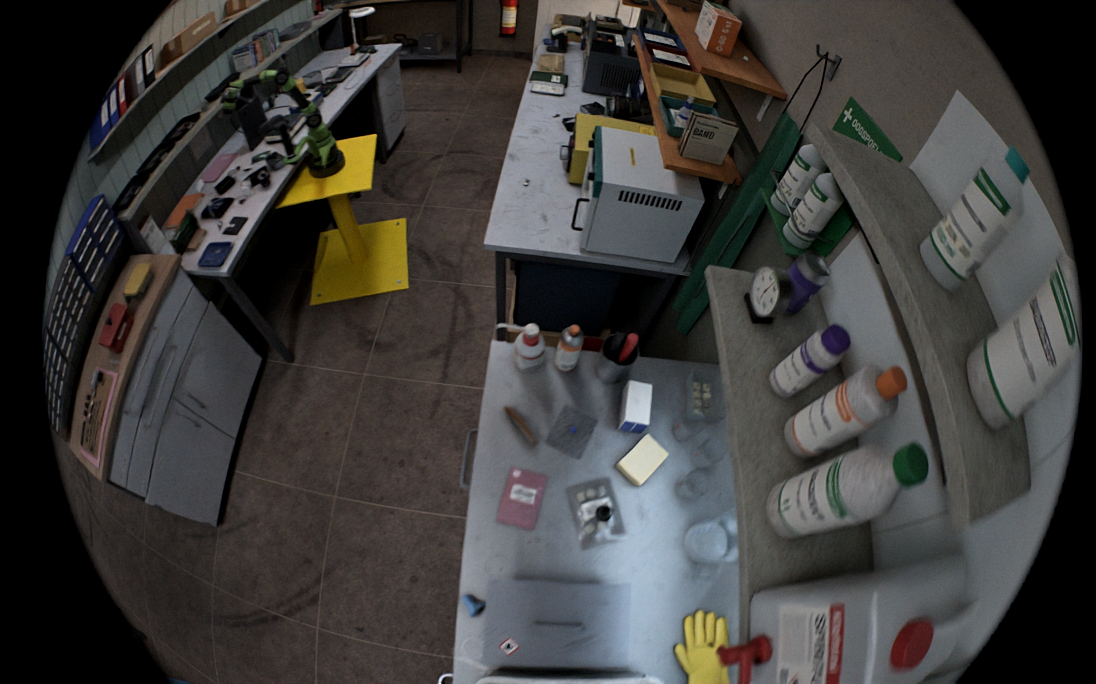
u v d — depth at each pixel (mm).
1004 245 287
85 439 615
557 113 1869
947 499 354
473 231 2389
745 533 477
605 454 899
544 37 2470
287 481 1531
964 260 270
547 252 1385
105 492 1151
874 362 554
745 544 470
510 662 586
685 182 1192
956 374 250
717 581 775
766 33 876
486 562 750
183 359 1132
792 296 635
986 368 225
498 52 3761
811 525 415
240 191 1367
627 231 1298
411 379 1870
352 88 1848
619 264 1418
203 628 1045
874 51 482
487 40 3638
